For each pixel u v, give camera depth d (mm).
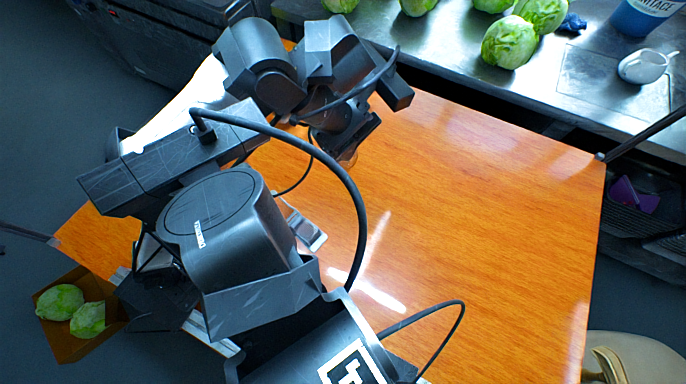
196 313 649
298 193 827
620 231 1364
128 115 1965
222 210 129
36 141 1855
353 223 790
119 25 1530
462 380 631
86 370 1306
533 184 856
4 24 2361
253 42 257
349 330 138
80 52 2232
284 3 1160
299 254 169
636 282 1532
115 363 1320
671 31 1130
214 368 1320
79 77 2114
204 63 283
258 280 126
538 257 758
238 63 253
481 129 945
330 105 292
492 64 1019
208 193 144
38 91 2045
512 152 907
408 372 596
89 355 1332
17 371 1299
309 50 283
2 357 1322
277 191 829
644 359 966
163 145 184
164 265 538
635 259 1378
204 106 274
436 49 1054
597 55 1058
